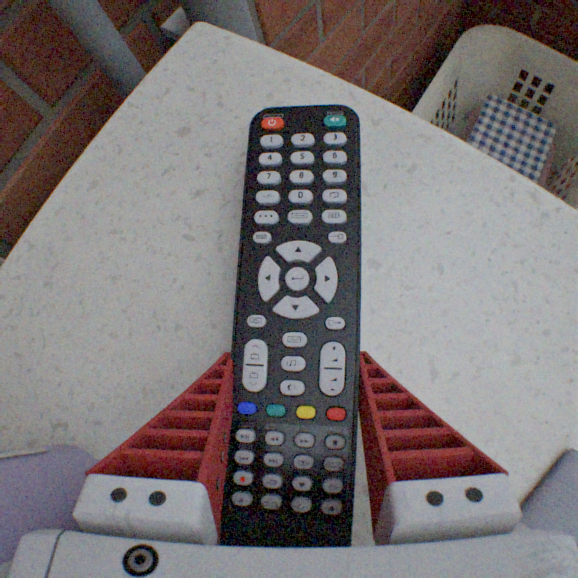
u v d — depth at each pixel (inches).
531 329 6.55
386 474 4.22
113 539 3.56
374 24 23.75
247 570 3.29
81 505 3.91
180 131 8.56
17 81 9.17
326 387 6.07
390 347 6.90
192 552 3.44
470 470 4.52
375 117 7.89
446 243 7.12
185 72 8.93
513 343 6.56
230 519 5.91
